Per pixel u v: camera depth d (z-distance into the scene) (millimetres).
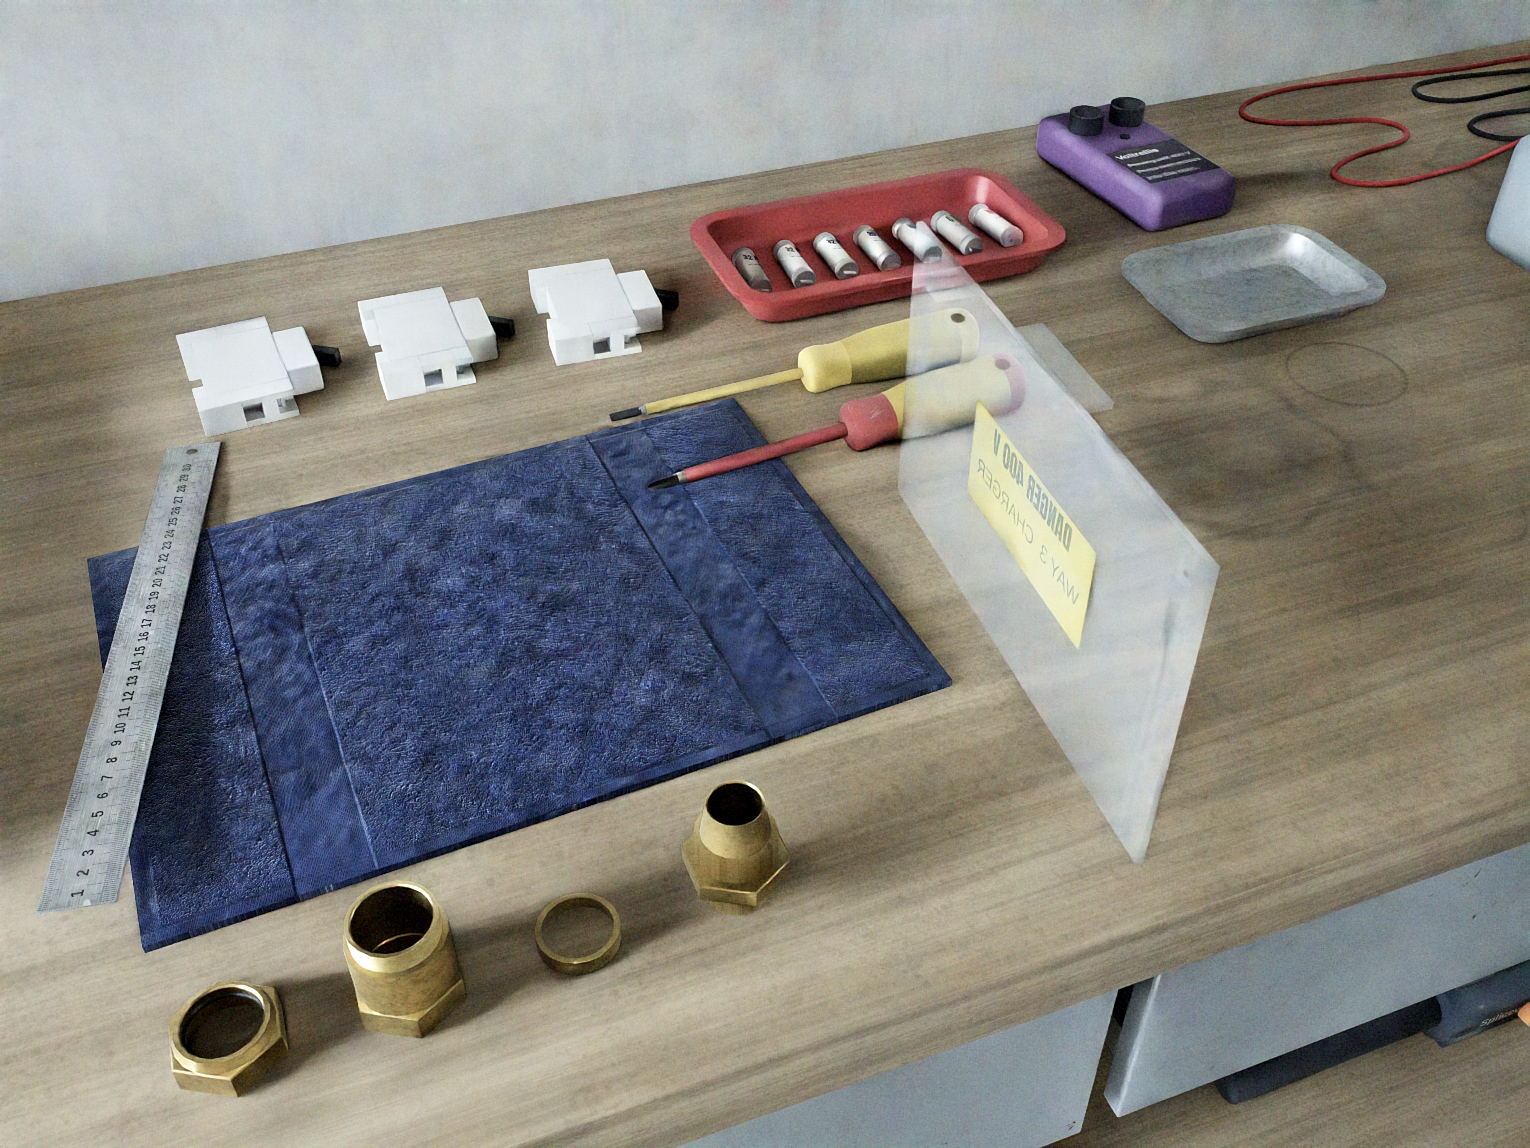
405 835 571
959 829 578
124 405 810
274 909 549
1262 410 800
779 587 683
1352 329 865
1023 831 577
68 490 751
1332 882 575
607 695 629
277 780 593
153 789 590
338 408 807
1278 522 725
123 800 570
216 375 801
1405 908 686
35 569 703
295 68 898
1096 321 873
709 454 764
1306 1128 1184
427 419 798
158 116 886
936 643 660
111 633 661
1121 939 542
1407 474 755
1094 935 539
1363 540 714
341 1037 509
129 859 569
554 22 938
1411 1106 1198
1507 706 627
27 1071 499
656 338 861
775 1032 509
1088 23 1080
